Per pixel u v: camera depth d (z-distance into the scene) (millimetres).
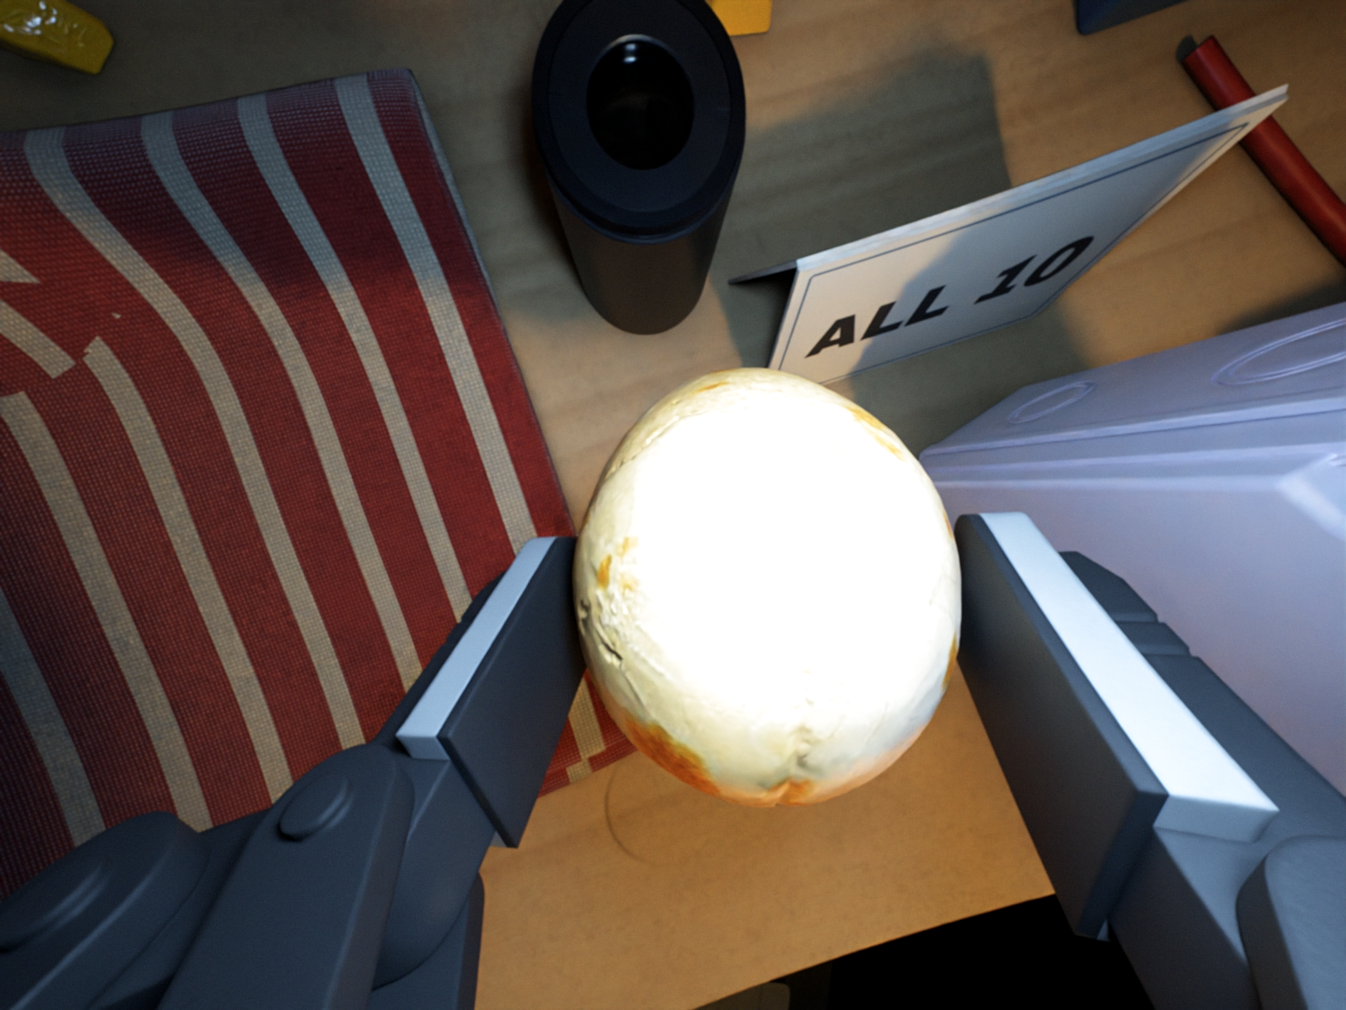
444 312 195
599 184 121
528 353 205
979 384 218
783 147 207
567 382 207
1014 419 180
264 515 197
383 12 195
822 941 228
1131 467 117
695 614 52
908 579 53
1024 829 231
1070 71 213
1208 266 222
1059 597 51
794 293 143
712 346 210
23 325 182
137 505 194
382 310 191
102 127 175
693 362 210
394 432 197
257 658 200
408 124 179
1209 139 143
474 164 200
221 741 200
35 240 172
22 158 169
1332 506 88
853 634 50
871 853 227
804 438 56
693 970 225
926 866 229
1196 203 220
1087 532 129
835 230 211
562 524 206
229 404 194
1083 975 1015
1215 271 222
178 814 200
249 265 180
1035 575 54
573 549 82
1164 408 126
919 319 184
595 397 208
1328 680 102
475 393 198
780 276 210
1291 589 98
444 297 195
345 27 195
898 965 992
